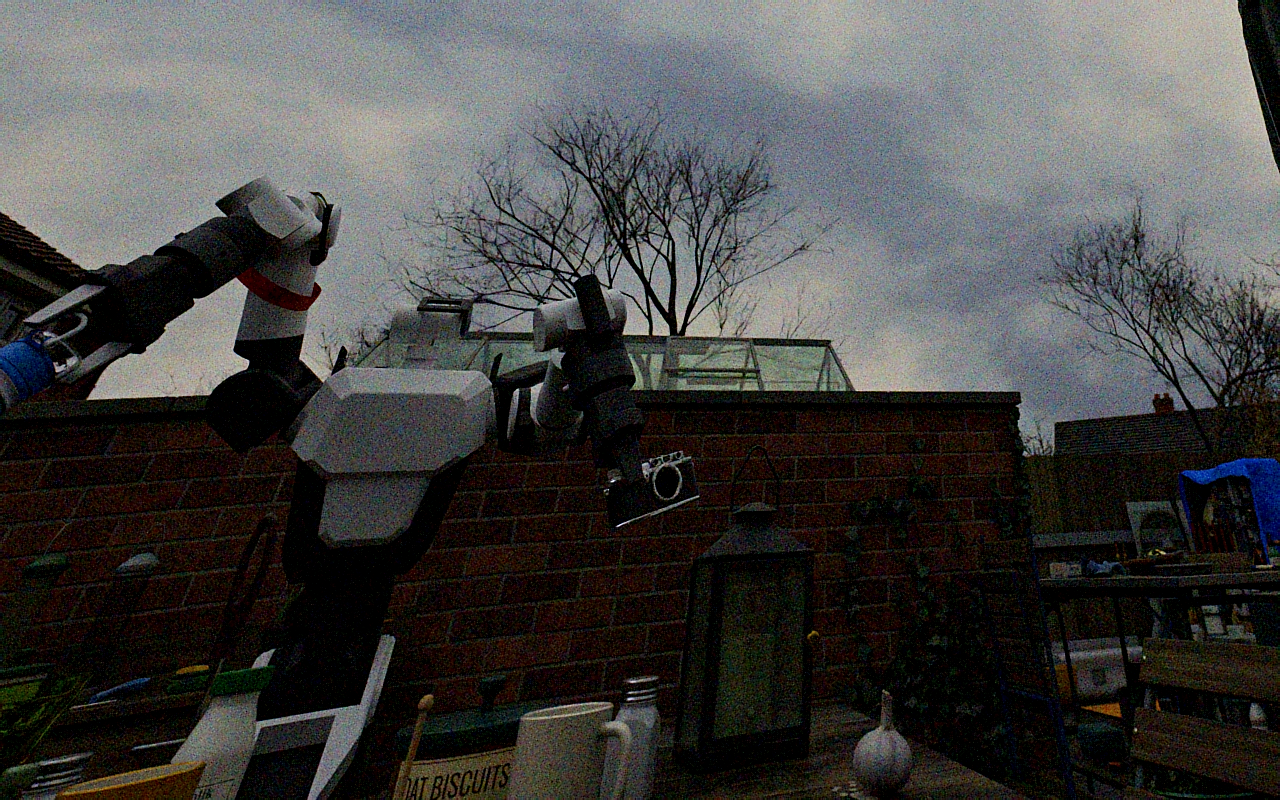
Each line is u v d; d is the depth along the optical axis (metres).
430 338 1.451
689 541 2.621
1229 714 4.730
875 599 2.686
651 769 0.849
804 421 2.934
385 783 1.930
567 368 1.102
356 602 1.250
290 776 1.123
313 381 1.416
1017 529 2.944
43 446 2.323
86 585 2.201
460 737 0.824
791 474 2.822
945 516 2.896
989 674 2.667
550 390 1.200
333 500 1.263
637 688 0.869
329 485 1.272
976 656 2.668
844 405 3.009
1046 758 2.590
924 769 0.877
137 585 2.133
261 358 1.324
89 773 1.697
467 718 0.862
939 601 2.742
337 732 1.143
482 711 0.892
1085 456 7.978
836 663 2.559
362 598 1.255
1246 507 6.650
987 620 2.752
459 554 2.434
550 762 0.709
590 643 2.409
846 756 0.964
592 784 0.721
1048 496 7.648
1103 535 7.534
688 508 2.674
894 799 0.774
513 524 2.512
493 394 1.469
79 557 2.223
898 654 2.622
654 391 2.818
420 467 1.319
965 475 2.999
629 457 1.033
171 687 1.814
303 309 1.378
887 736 0.803
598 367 1.092
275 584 2.290
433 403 1.361
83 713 1.724
